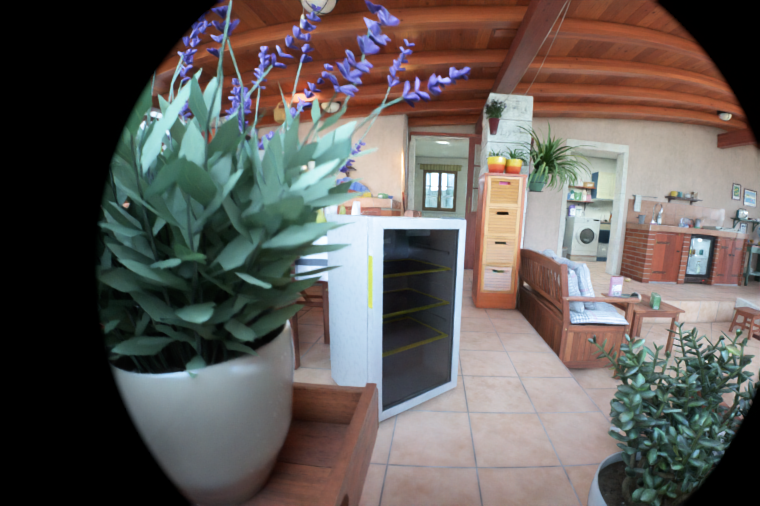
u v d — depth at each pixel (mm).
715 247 4293
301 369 1610
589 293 2157
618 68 2601
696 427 462
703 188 4692
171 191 155
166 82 2295
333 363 1483
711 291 3929
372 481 929
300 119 3749
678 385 491
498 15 1881
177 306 193
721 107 3205
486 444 1127
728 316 3416
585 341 2096
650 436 474
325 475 272
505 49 2482
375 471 972
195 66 2190
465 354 1893
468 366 1742
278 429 233
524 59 2194
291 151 181
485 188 2676
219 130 160
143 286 156
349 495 222
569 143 4582
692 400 526
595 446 1104
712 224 4791
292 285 241
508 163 2806
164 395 160
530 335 2242
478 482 945
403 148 4058
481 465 1020
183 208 154
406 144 4326
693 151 4584
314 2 1559
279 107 3217
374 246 1070
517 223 2731
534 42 1938
